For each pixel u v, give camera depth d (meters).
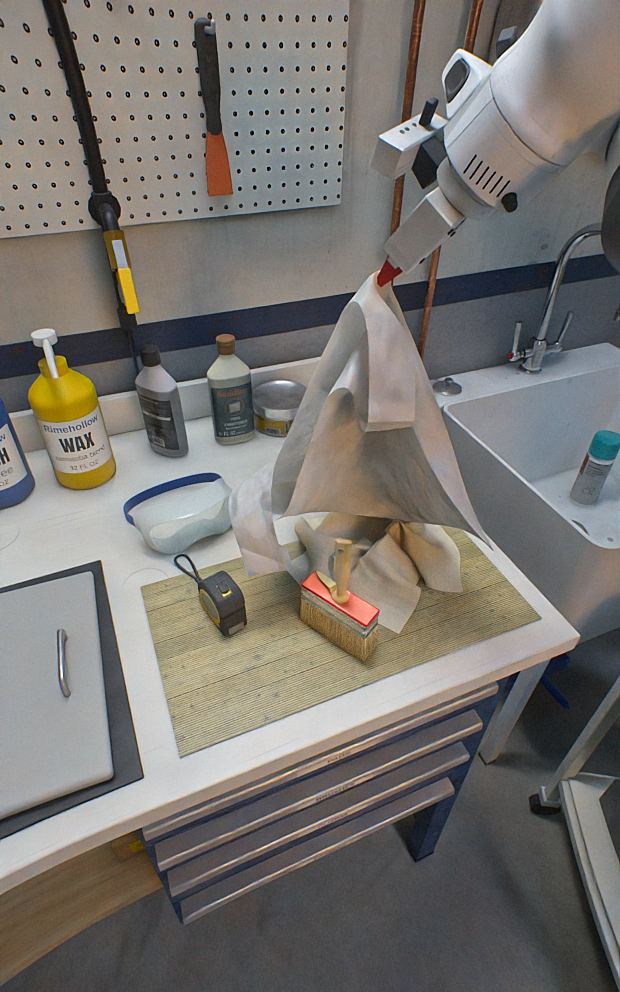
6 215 0.812
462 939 1.224
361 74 0.897
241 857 0.767
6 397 0.990
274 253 1.017
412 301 1.195
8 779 0.579
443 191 0.451
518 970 1.200
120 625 0.747
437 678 0.691
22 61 0.732
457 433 1.211
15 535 0.875
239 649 0.717
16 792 0.569
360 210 1.031
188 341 1.056
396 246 0.480
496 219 1.152
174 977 1.181
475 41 0.937
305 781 0.746
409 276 1.155
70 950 1.217
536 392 1.343
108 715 0.648
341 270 1.088
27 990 1.189
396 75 0.918
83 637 0.709
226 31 0.785
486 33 0.938
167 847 0.686
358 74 0.895
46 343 0.805
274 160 0.904
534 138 0.384
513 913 1.259
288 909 1.254
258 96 0.842
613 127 0.395
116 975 1.188
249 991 1.165
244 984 1.171
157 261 0.949
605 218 0.364
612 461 1.368
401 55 0.904
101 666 0.682
